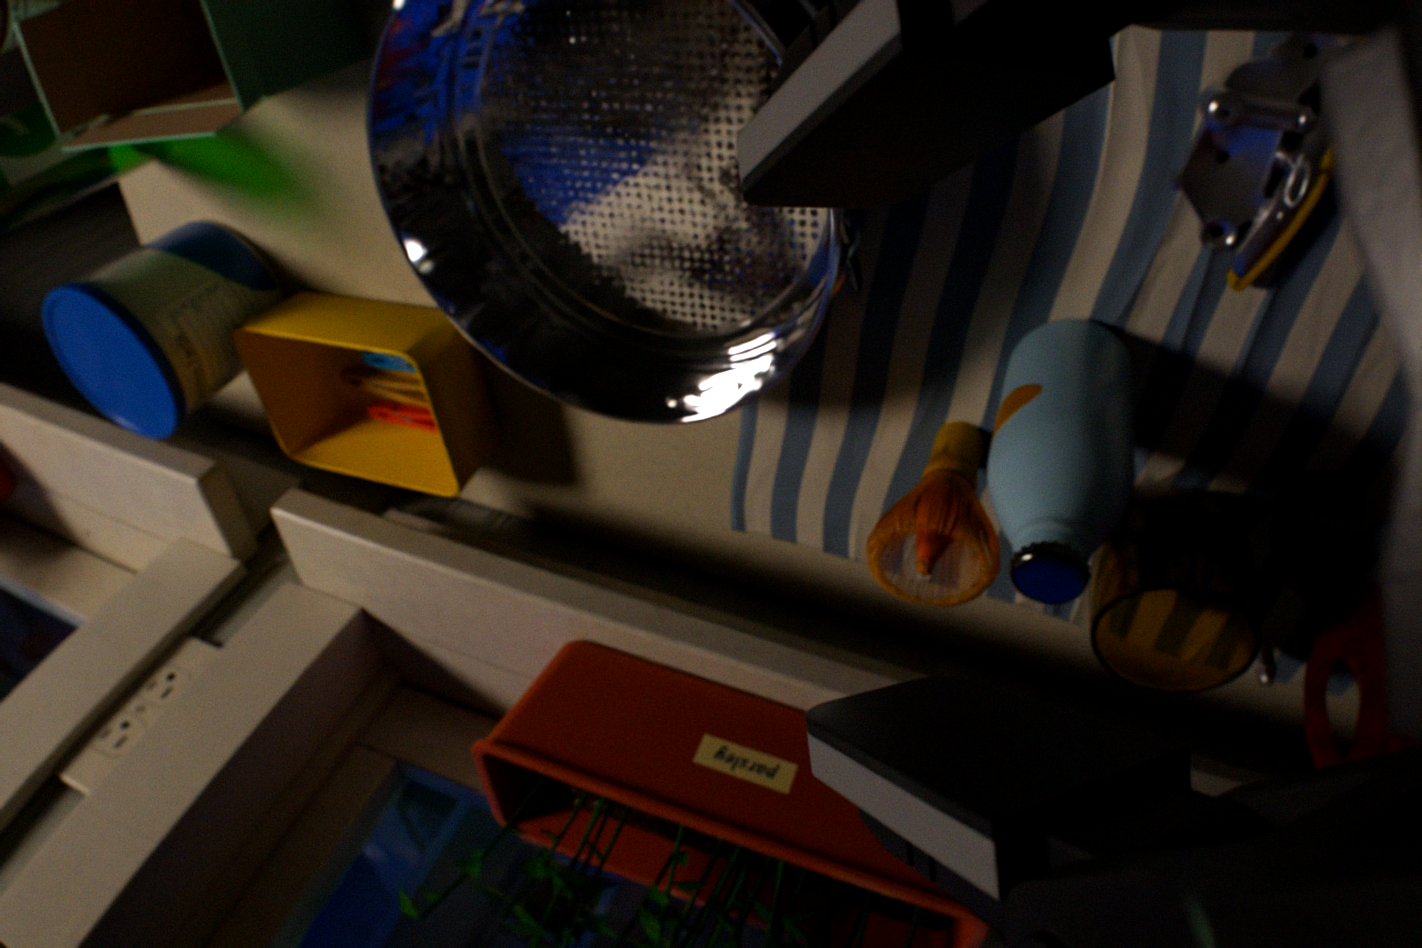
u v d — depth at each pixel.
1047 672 0.550
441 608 0.499
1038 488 0.311
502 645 0.504
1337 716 0.496
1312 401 0.377
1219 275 0.356
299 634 0.508
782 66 0.088
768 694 0.449
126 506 0.559
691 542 0.577
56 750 0.428
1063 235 0.367
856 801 0.084
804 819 0.394
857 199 0.098
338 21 0.389
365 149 0.451
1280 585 0.448
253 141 0.471
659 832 0.457
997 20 0.061
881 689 0.101
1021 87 0.070
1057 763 0.073
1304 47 0.285
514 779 0.456
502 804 0.451
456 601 0.488
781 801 0.400
